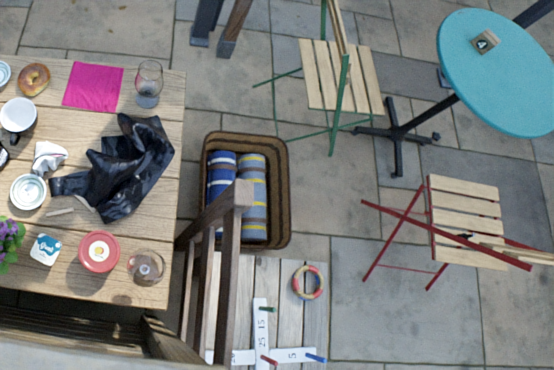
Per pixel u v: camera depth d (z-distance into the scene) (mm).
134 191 925
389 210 1506
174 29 2079
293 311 1207
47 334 975
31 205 928
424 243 1684
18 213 934
